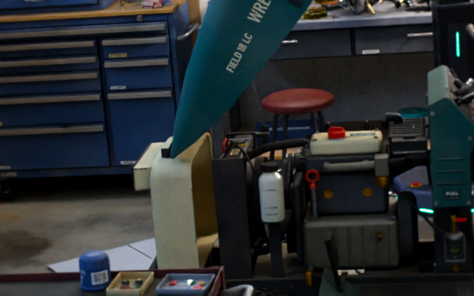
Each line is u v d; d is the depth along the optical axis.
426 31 6.218
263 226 4.504
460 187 4.255
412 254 4.480
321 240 4.472
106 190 7.027
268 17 4.199
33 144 6.802
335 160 4.454
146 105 6.673
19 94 6.744
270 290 4.326
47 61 6.645
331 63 7.008
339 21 6.227
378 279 4.438
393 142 4.298
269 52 4.230
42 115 6.756
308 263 4.505
